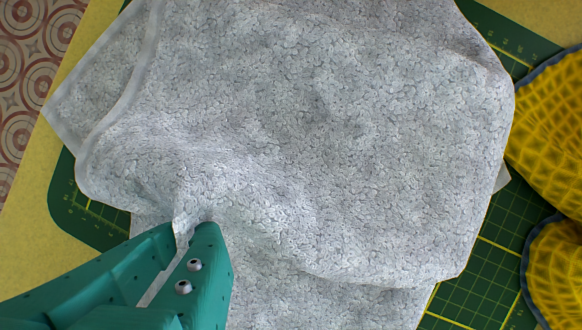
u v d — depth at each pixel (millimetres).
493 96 115
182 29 139
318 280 141
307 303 141
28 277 176
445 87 116
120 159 112
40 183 174
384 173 127
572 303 147
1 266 176
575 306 148
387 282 114
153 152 111
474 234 124
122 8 167
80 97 165
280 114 133
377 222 121
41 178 174
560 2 162
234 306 139
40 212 174
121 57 163
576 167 124
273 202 111
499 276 163
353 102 124
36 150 174
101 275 81
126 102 144
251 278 141
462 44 141
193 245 95
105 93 164
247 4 131
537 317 160
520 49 160
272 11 129
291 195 118
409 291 134
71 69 172
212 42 136
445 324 165
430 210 122
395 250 115
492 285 163
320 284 141
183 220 106
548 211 162
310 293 141
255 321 137
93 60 164
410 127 122
